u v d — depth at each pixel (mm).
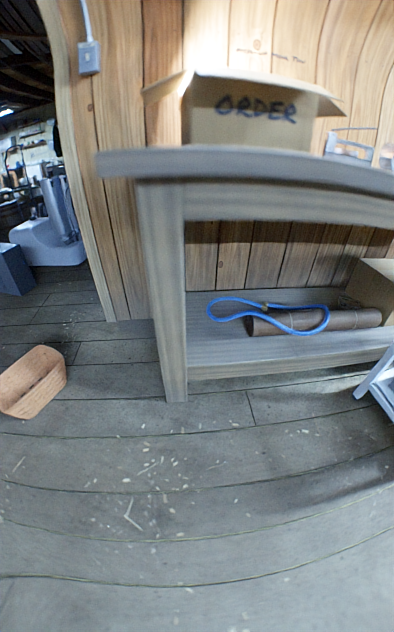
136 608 359
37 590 366
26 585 370
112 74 578
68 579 390
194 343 828
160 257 482
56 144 3711
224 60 579
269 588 397
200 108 390
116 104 652
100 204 875
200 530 544
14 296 1489
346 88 619
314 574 409
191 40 521
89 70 526
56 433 758
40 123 4897
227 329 889
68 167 754
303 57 554
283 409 853
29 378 898
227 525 554
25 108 4485
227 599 382
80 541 490
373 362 1024
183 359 708
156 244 463
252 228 1003
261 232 1019
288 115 412
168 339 645
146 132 728
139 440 758
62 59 491
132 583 410
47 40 1751
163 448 739
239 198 417
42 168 5298
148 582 418
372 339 838
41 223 1758
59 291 1533
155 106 673
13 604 352
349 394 891
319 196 421
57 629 332
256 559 472
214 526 553
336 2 462
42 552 433
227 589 405
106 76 579
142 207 412
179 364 723
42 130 5042
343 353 794
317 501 586
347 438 742
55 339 1151
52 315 1314
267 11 463
